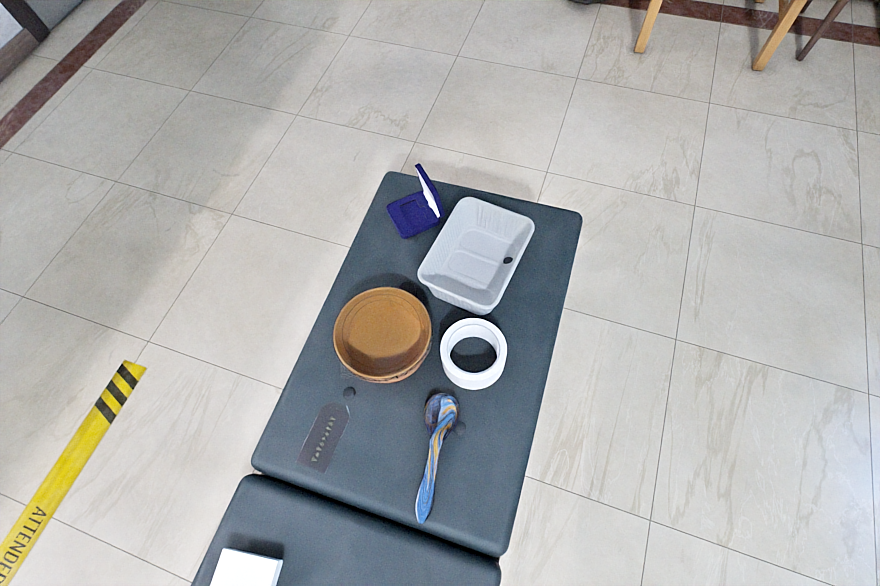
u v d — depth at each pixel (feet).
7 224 5.014
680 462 3.624
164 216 4.956
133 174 5.244
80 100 5.842
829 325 4.055
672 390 3.873
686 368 3.950
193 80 5.904
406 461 2.302
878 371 3.858
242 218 4.892
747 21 5.877
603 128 5.199
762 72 5.464
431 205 2.934
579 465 3.651
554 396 3.900
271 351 4.208
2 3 5.880
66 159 5.400
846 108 5.152
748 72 5.475
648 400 3.847
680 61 5.615
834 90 5.280
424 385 2.469
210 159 5.287
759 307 4.162
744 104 5.254
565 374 3.979
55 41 6.407
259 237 4.773
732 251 4.427
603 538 3.420
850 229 4.469
